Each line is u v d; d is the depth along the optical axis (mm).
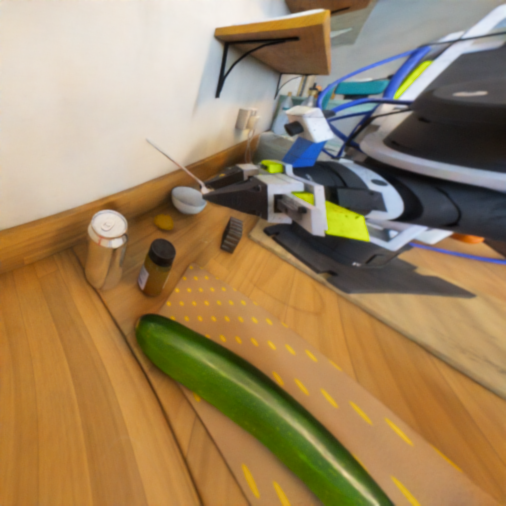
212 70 475
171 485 131
